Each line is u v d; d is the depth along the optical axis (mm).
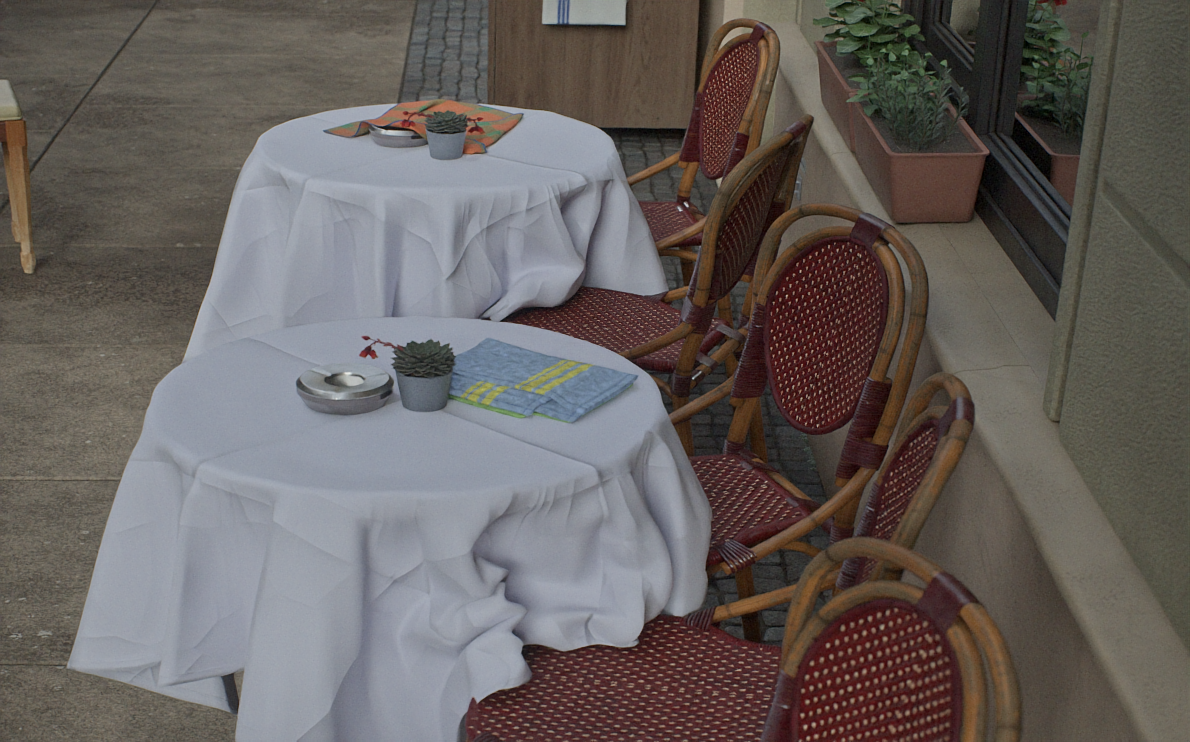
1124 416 2207
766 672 2539
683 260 4443
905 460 2427
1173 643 2007
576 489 2474
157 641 2681
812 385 2983
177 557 2494
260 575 2538
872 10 3593
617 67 5985
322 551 2415
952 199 3222
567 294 3688
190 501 2474
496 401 2646
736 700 2475
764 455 3831
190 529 2485
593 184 3649
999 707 1730
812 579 2055
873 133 3291
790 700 2070
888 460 2474
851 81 3640
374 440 2550
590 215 3684
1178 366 2032
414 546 2469
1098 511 2284
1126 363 2202
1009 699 1729
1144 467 2137
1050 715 2373
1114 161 2244
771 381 3063
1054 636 2364
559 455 2520
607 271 3801
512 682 2445
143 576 2643
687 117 6070
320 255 3611
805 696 2054
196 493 2471
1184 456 2012
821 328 2978
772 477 3096
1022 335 2792
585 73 5990
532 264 3696
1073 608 2116
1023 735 2492
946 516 2935
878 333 2809
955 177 3200
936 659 1869
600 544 2563
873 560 2450
